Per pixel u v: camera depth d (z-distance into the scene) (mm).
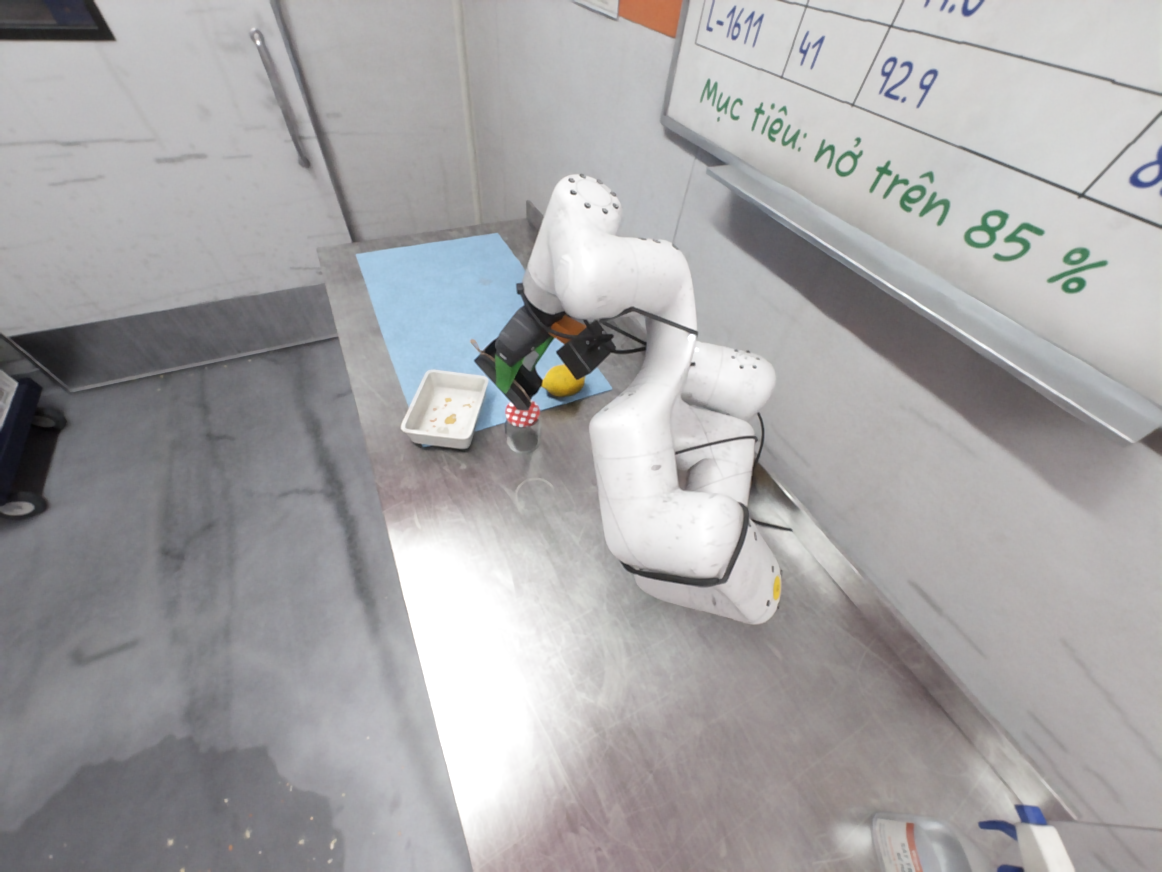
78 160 1471
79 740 1229
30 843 1097
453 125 1938
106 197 1567
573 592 713
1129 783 540
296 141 1641
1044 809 561
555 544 763
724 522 375
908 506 685
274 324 2159
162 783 1187
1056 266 447
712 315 950
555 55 1188
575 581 725
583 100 1135
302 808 1179
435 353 1040
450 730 583
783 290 768
